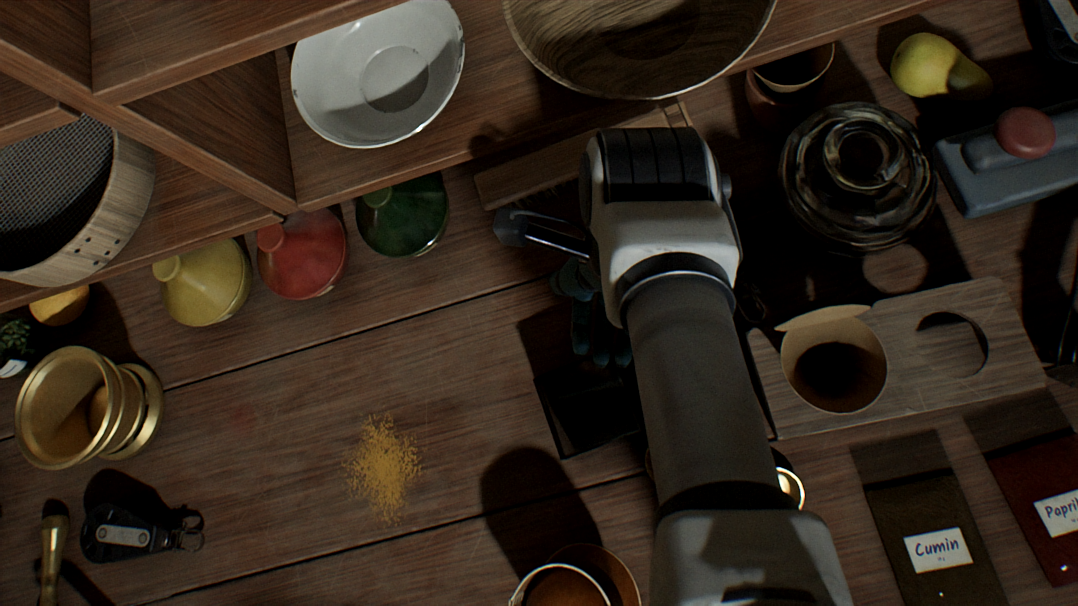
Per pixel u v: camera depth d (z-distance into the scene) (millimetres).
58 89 480
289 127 733
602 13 686
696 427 394
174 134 558
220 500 983
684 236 474
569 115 666
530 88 684
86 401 1046
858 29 641
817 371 831
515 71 694
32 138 788
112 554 945
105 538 954
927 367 751
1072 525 748
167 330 1086
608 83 643
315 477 964
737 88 1003
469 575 882
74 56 484
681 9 668
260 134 683
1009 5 954
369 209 974
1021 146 764
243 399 1023
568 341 945
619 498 871
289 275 986
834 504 818
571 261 681
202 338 1068
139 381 1032
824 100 911
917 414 828
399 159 692
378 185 699
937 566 763
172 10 494
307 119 675
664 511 375
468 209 1037
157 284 1116
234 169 623
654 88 630
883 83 959
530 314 968
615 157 525
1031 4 924
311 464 970
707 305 448
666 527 355
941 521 776
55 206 751
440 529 907
